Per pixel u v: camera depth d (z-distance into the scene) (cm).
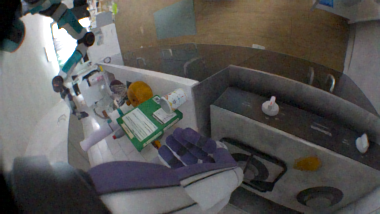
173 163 13.3
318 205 19.8
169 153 13.4
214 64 47.8
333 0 23.8
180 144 13.6
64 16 22.7
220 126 34.8
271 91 34.3
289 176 26.4
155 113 35.6
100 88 118.9
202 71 41.9
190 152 13.0
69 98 37.4
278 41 74.4
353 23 23.9
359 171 10.1
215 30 102.4
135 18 164.8
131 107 47.1
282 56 61.0
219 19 93.6
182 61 56.1
